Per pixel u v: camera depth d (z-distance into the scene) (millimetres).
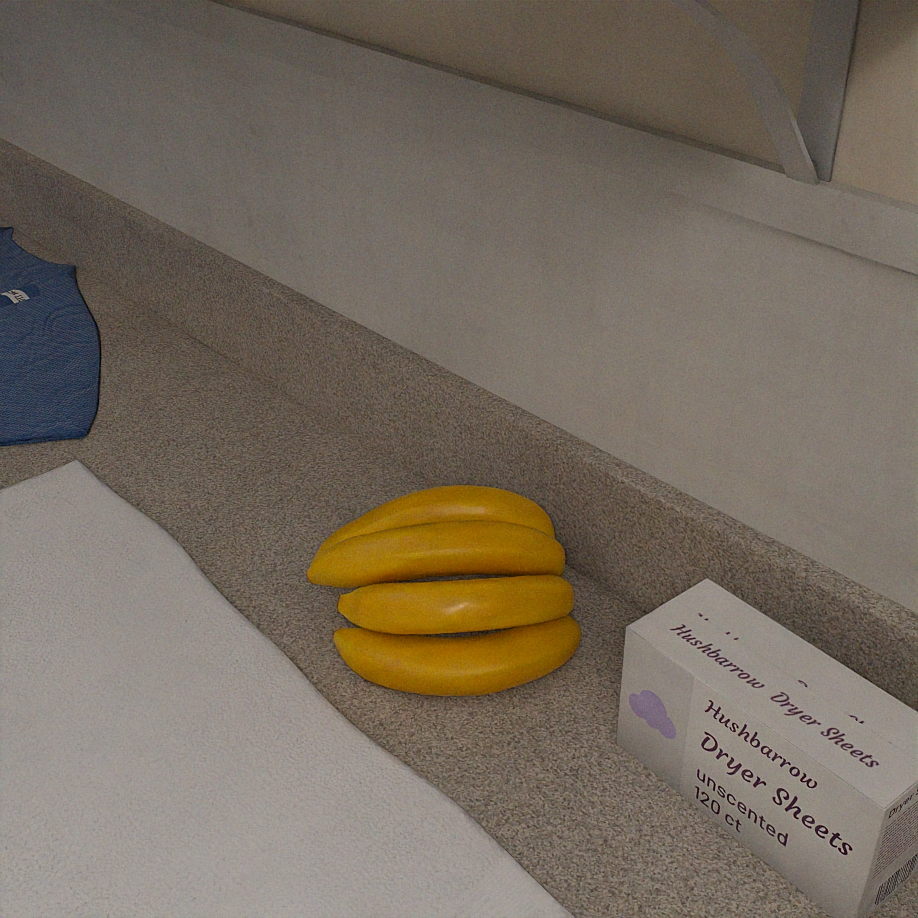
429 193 890
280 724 774
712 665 682
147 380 1149
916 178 611
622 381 817
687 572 816
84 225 1305
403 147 892
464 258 889
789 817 656
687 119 700
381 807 717
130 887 673
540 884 676
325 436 1064
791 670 679
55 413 1091
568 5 732
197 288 1172
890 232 619
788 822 658
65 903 665
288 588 892
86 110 1239
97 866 684
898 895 668
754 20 644
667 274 752
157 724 775
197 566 906
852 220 632
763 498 765
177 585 888
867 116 618
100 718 779
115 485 1004
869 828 610
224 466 1026
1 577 900
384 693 801
